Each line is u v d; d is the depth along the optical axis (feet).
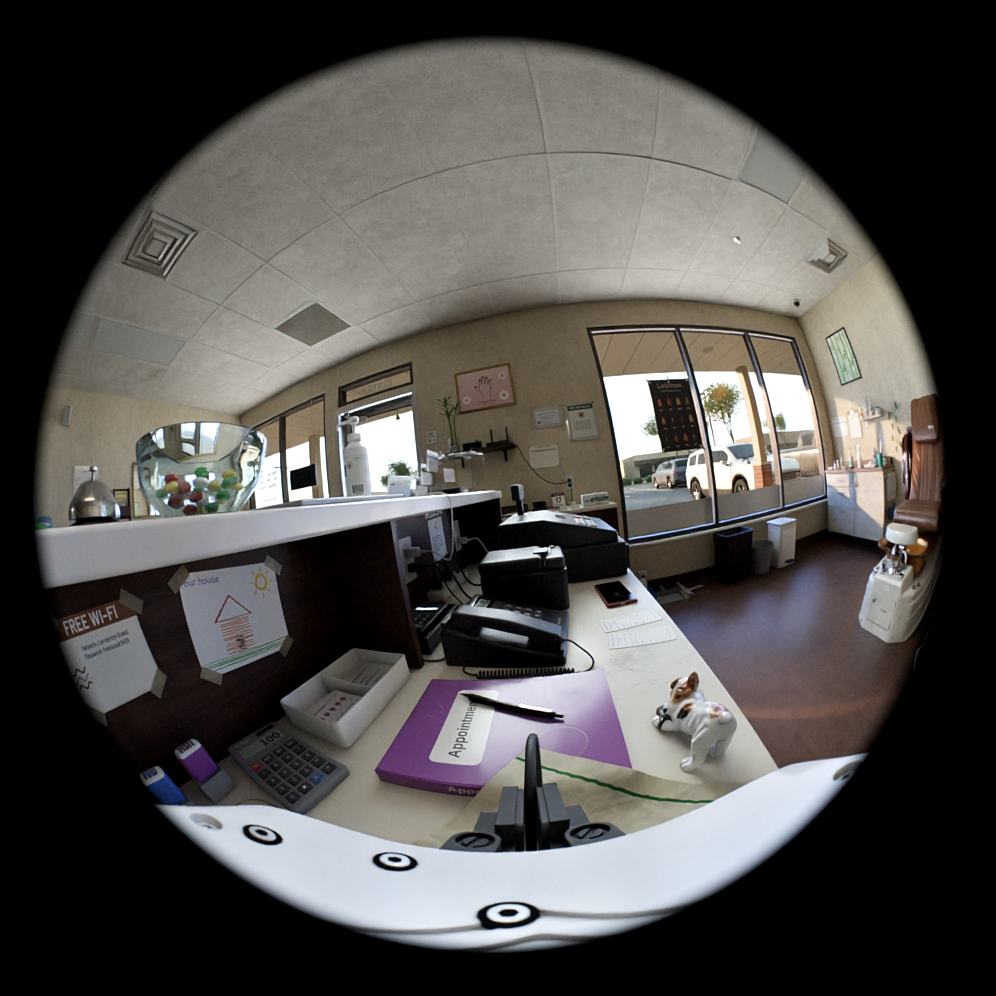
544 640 1.406
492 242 5.191
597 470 8.147
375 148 1.984
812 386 6.084
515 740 0.793
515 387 8.540
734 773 0.347
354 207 3.278
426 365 9.075
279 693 0.947
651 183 2.819
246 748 0.540
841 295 2.599
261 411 10.807
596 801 0.459
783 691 2.022
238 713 0.669
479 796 0.548
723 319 6.970
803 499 6.660
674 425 7.836
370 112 1.120
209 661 0.649
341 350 8.873
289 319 6.183
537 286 7.142
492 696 1.093
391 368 9.422
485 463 8.767
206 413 8.998
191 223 1.328
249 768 0.444
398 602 1.500
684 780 0.434
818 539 6.234
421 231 4.488
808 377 6.150
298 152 1.389
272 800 0.368
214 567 0.823
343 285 5.631
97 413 2.734
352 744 0.813
